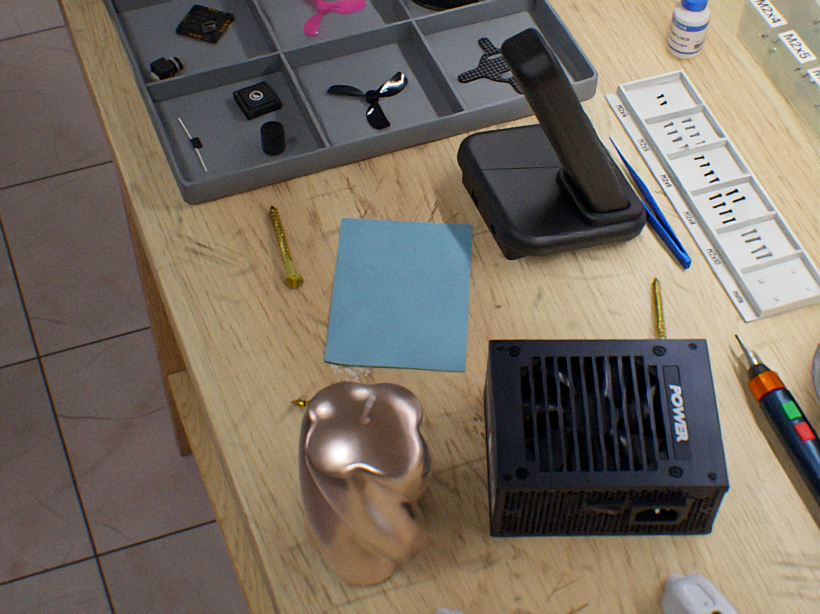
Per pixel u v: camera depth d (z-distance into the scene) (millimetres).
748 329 972
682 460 836
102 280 2036
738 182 1045
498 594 848
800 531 878
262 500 884
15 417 1893
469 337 963
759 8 1112
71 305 2008
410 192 1040
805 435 896
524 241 974
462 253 1006
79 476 1841
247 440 910
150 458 1860
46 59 2306
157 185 1039
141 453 1864
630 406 864
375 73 1109
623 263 1004
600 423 850
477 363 950
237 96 1080
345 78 1105
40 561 1765
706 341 889
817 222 1031
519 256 1001
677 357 881
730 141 1063
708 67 1126
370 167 1054
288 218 1023
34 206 2117
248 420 919
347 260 999
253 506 881
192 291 981
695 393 865
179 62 1097
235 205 1029
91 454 1861
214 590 1748
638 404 859
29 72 2287
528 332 966
